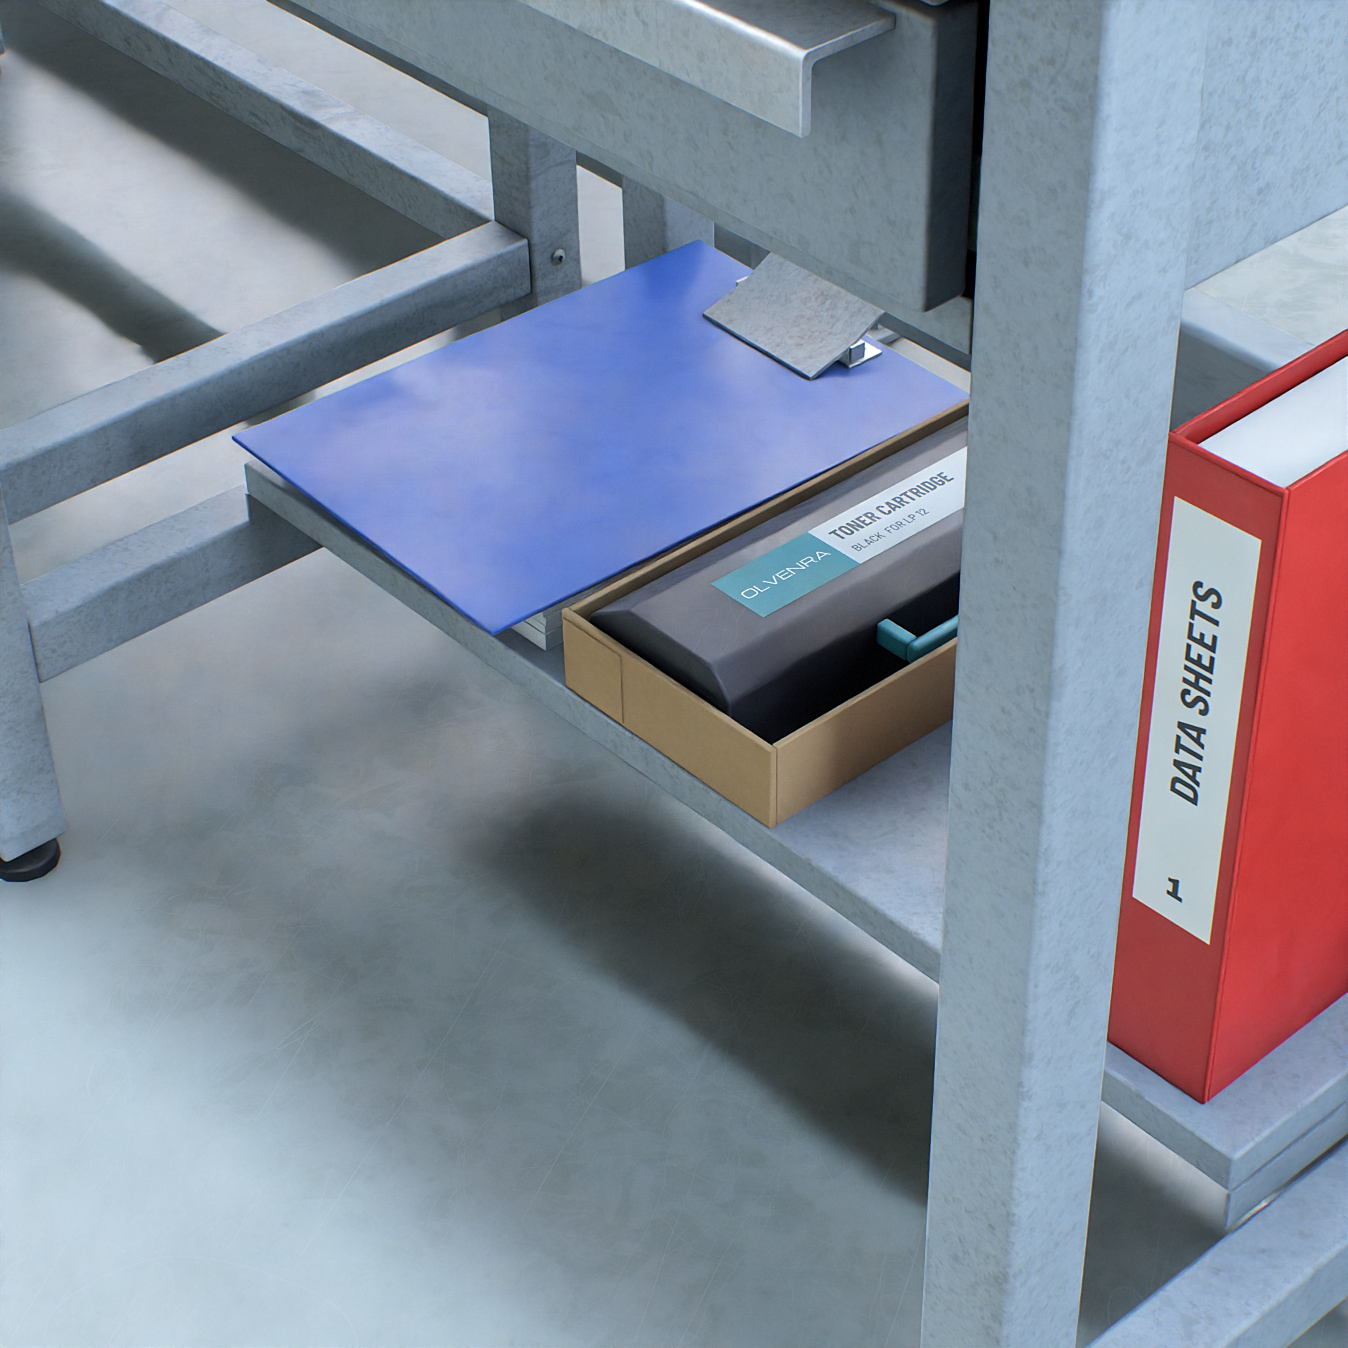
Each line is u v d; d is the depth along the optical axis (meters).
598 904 1.550
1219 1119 1.144
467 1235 1.366
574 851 1.585
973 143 0.780
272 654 1.734
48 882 1.573
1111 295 0.729
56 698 1.703
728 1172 1.395
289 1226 1.372
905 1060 1.452
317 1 0.990
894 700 1.309
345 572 1.800
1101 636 0.802
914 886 1.258
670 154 0.843
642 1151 1.407
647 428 1.504
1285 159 0.836
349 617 1.762
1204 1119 1.144
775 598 1.324
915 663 1.311
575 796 1.622
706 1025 1.475
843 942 1.523
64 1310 1.334
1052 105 0.704
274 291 2.081
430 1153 1.408
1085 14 0.683
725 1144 1.409
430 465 1.480
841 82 0.771
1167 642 1.047
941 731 1.343
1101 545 0.780
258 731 1.675
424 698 1.697
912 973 1.503
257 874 1.575
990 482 0.783
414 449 1.492
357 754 1.656
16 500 1.628
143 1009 1.492
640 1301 1.332
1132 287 0.734
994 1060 0.901
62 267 2.115
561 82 0.869
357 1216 1.377
